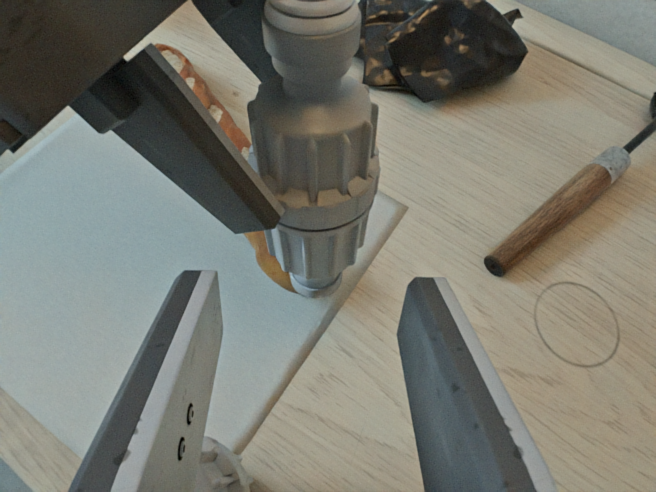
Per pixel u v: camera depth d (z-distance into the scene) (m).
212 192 0.126
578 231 0.304
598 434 0.241
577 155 0.337
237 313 0.261
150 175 0.304
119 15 0.082
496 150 0.334
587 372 0.257
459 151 0.331
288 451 0.228
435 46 0.337
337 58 0.106
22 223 0.280
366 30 0.352
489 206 0.309
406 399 0.244
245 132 0.327
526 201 0.313
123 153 0.311
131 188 0.298
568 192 0.292
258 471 0.223
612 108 0.365
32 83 0.078
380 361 0.253
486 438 0.059
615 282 0.287
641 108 0.368
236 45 0.150
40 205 0.287
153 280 0.267
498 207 0.309
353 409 0.240
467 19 0.324
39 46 0.075
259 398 0.239
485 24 0.325
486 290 0.278
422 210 0.304
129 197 0.294
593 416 0.245
